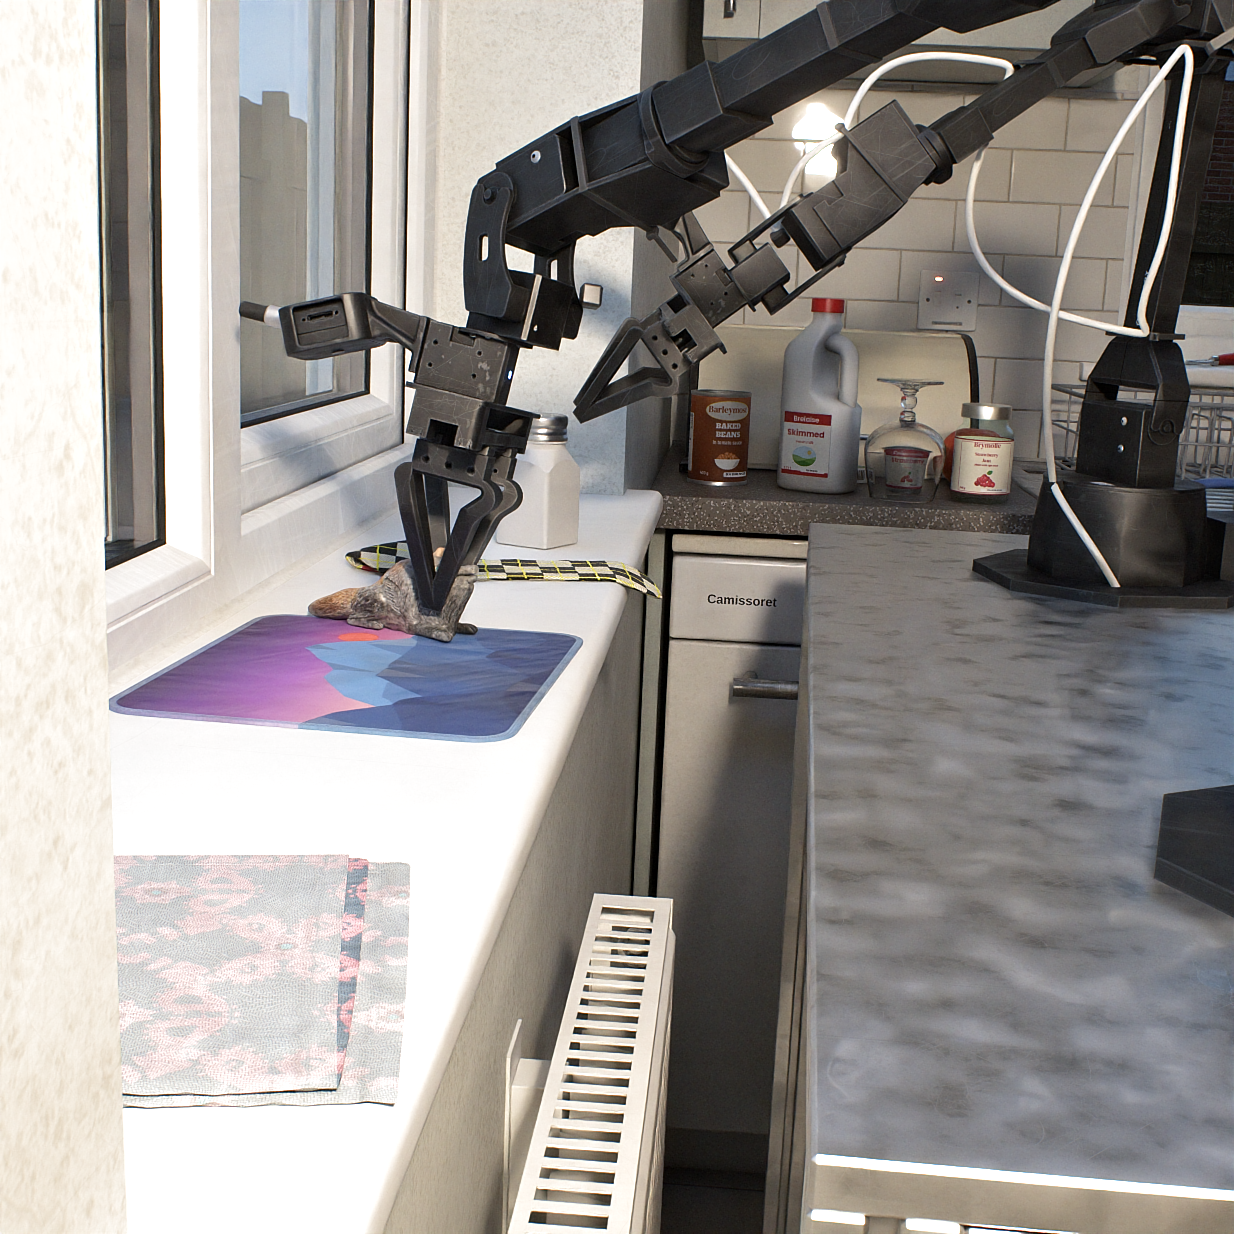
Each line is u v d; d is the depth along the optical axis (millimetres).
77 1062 260
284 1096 365
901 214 2291
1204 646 1017
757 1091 1956
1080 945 532
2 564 223
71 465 245
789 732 1858
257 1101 363
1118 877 598
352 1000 412
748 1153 2066
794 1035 1573
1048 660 959
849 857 609
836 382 1888
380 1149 353
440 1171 635
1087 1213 389
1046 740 783
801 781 1512
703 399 1883
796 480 1866
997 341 2316
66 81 234
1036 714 832
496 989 775
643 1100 730
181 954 433
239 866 499
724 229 2316
